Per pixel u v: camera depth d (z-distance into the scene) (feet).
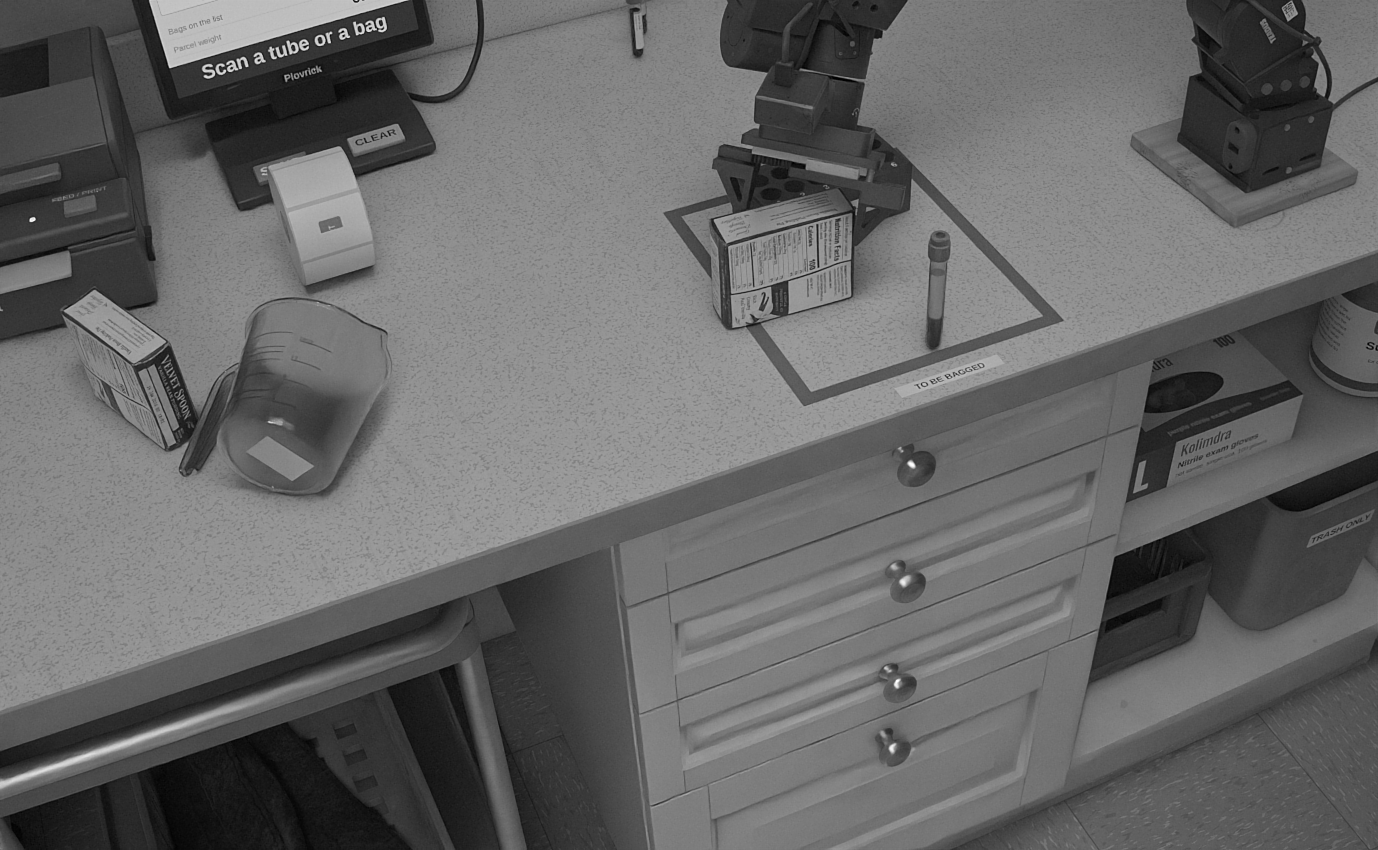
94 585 3.519
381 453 3.806
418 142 4.730
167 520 3.665
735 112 4.873
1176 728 6.467
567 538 3.626
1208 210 4.413
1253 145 4.280
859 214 3.911
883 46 5.142
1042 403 4.368
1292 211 4.399
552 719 6.841
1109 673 6.162
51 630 3.422
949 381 3.917
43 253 4.069
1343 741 6.559
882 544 4.463
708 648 4.475
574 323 4.142
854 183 3.853
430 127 4.884
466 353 4.070
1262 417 5.342
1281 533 5.861
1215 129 4.419
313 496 3.706
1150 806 6.380
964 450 4.366
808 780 5.097
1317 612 6.390
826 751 5.030
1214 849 6.211
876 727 5.063
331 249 4.141
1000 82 4.953
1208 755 6.550
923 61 5.063
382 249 4.420
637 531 3.709
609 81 5.041
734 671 4.553
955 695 5.140
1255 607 6.216
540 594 5.571
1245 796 6.388
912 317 4.107
